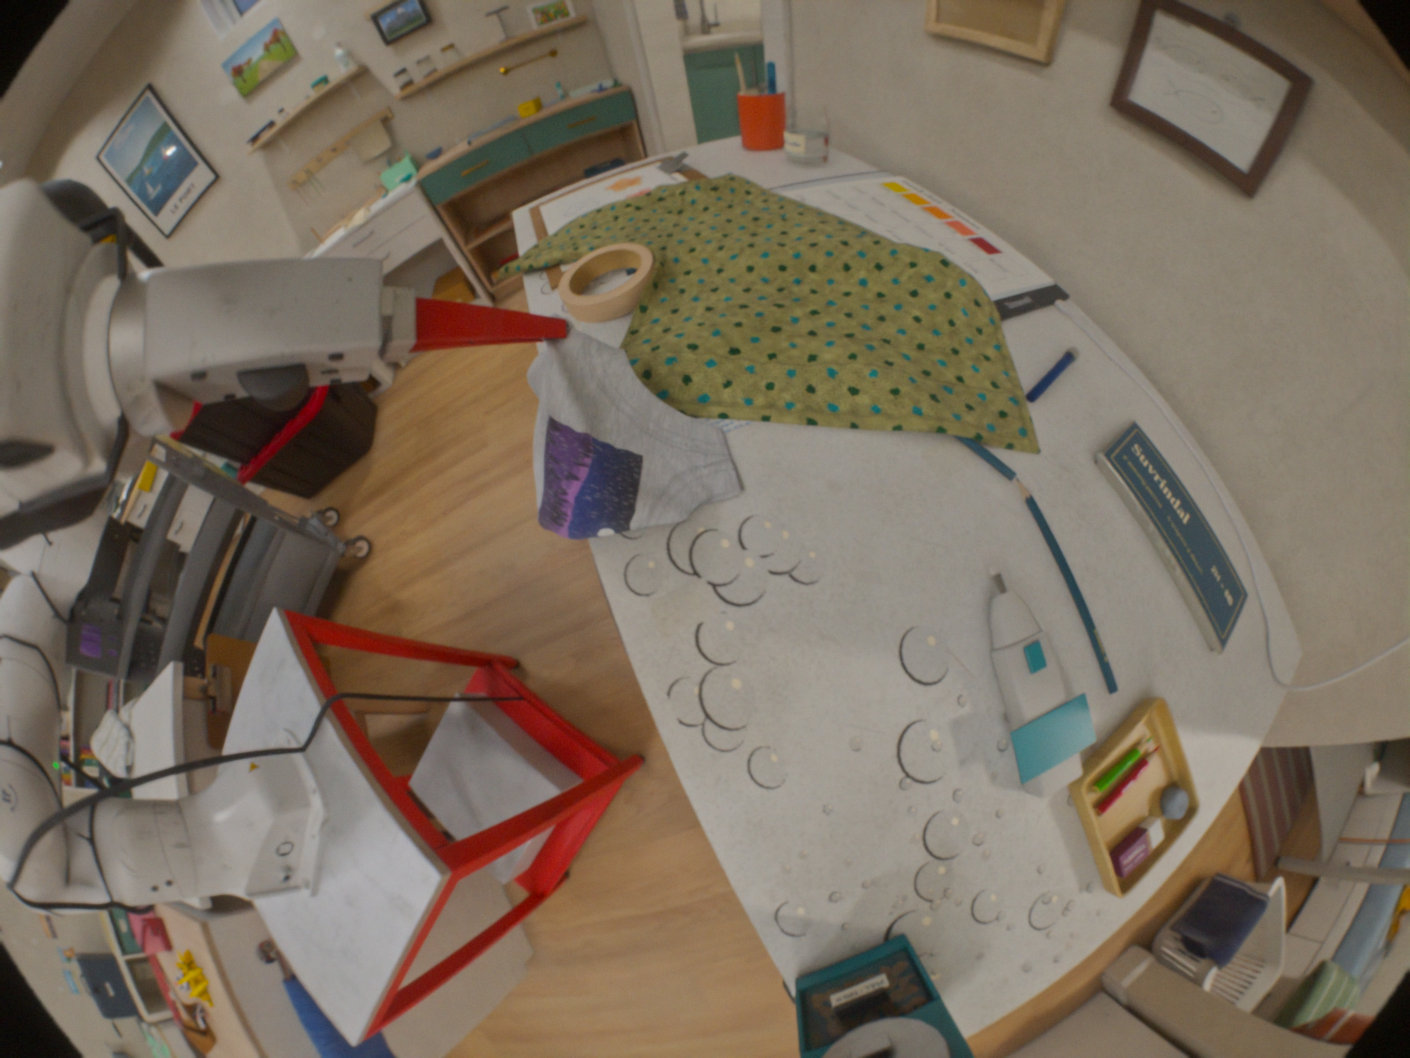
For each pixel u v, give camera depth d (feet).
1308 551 0.369
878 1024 0.243
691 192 1.203
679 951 2.046
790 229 1.088
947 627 0.654
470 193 4.294
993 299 0.936
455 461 4.164
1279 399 0.390
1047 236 0.932
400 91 2.477
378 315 0.328
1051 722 0.491
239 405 2.674
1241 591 0.478
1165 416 0.736
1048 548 0.673
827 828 0.548
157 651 1.570
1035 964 0.335
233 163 1.677
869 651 0.661
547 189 4.822
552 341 0.640
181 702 0.855
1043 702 0.512
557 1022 1.714
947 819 0.517
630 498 0.772
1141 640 0.554
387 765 2.845
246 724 0.931
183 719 0.863
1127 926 1.303
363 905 0.646
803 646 0.681
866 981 0.354
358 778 0.833
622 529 0.774
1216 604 0.492
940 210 1.168
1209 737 0.416
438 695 3.101
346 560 3.889
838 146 1.585
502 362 4.737
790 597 0.719
